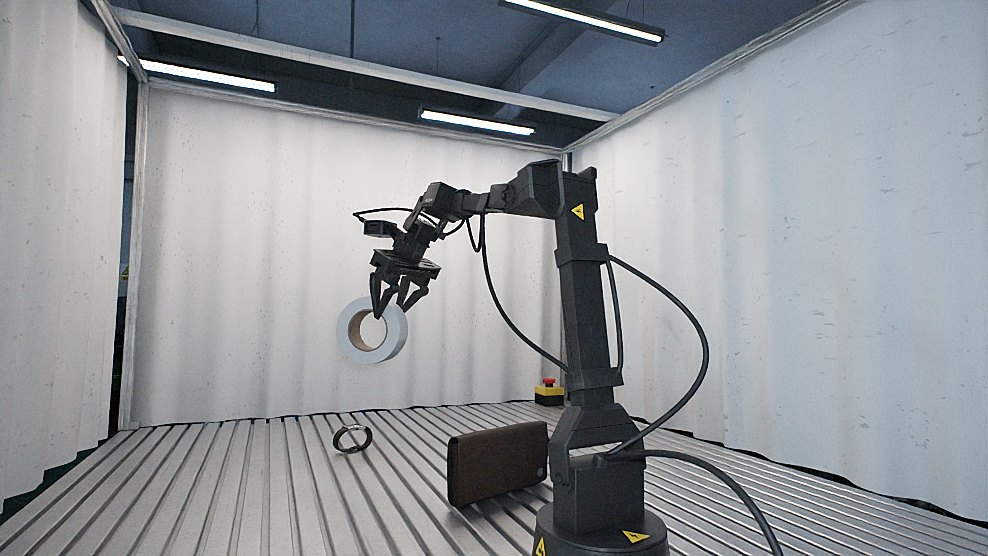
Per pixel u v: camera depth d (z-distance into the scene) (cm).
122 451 104.0
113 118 112.9
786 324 101.7
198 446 107.6
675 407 47.7
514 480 80.7
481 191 166.6
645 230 141.0
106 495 79.5
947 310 78.5
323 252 145.7
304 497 78.3
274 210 140.4
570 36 463.7
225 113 137.4
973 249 77.2
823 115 97.5
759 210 107.2
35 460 82.3
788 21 100.0
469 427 127.9
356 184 149.8
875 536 68.9
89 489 82.3
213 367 132.2
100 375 108.3
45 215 83.7
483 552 60.9
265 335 137.9
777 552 32.5
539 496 80.2
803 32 101.7
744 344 111.0
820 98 98.1
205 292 133.4
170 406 129.5
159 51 543.4
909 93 84.4
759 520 33.5
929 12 82.5
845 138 92.8
